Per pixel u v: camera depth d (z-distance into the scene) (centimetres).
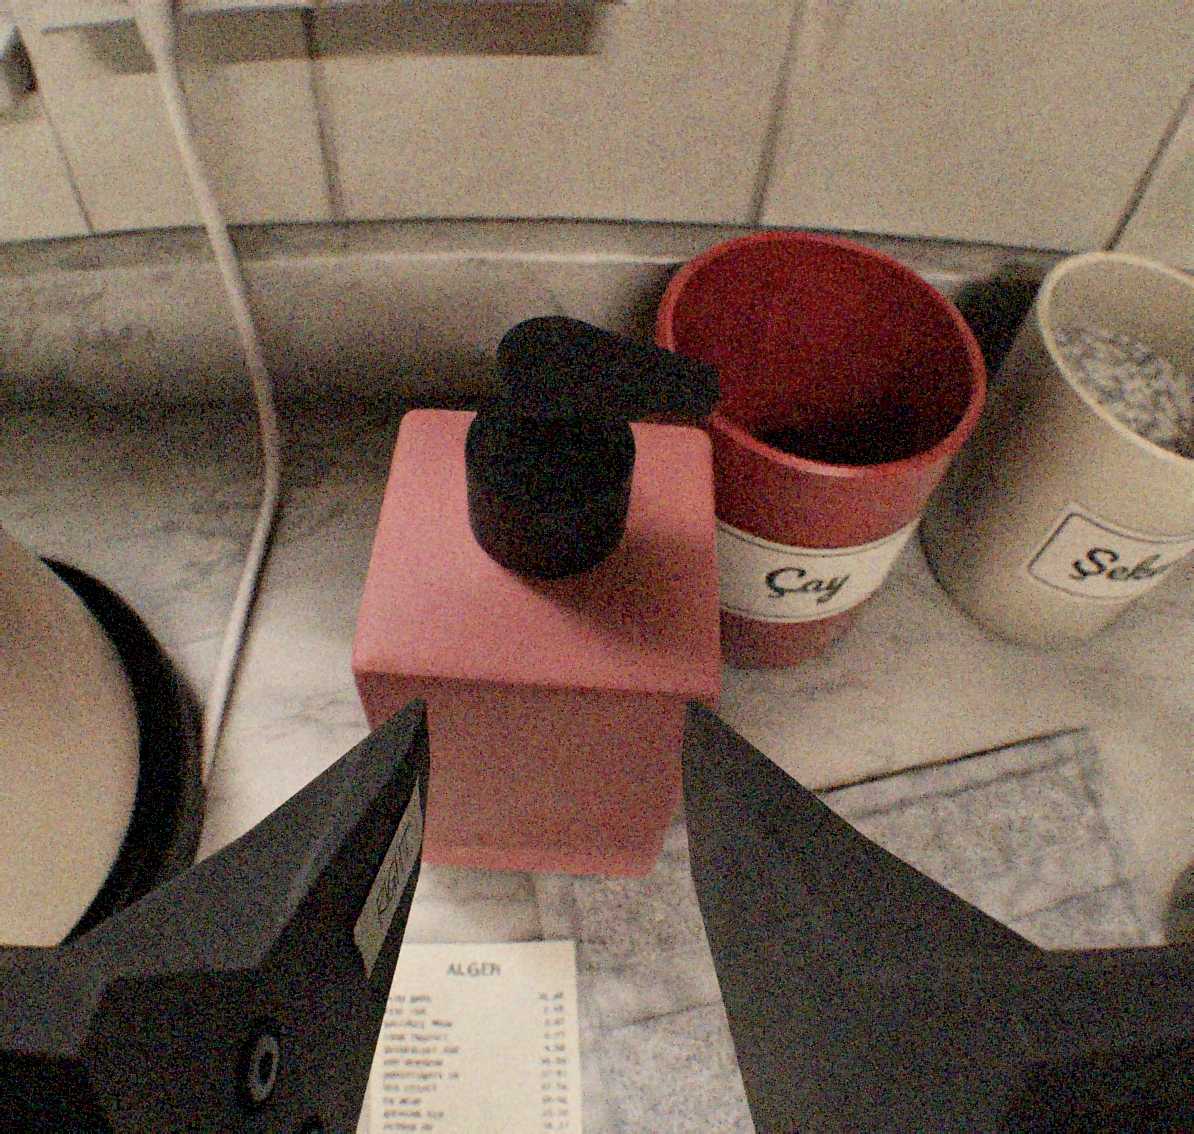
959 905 7.7
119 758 26.6
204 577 35.3
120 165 30.7
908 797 32.2
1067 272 29.8
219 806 30.9
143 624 31.7
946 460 25.5
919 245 35.6
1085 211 34.1
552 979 28.5
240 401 39.8
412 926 29.4
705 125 31.1
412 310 35.7
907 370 30.9
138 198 32.1
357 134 30.7
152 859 28.0
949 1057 5.5
